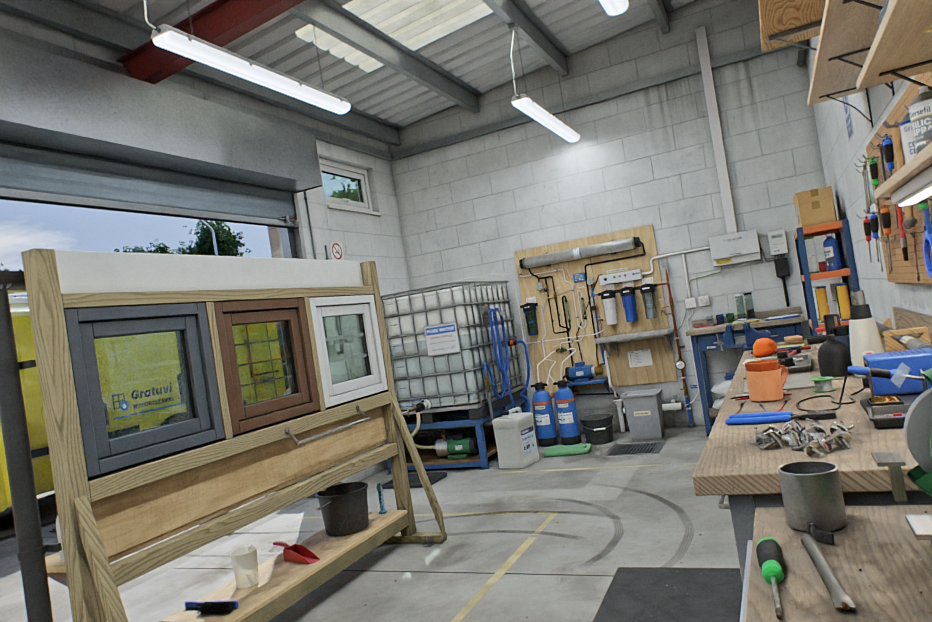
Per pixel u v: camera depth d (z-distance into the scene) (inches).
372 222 265.06
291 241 217.88
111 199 157.00
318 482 128.54
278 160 196.10
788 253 223.76
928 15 53.10
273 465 121.98
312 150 211.87
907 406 54.68
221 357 111.23
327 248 234.14
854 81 113.16
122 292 96.38
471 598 119.17
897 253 107.18
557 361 258.28
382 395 152.86
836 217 182.71
